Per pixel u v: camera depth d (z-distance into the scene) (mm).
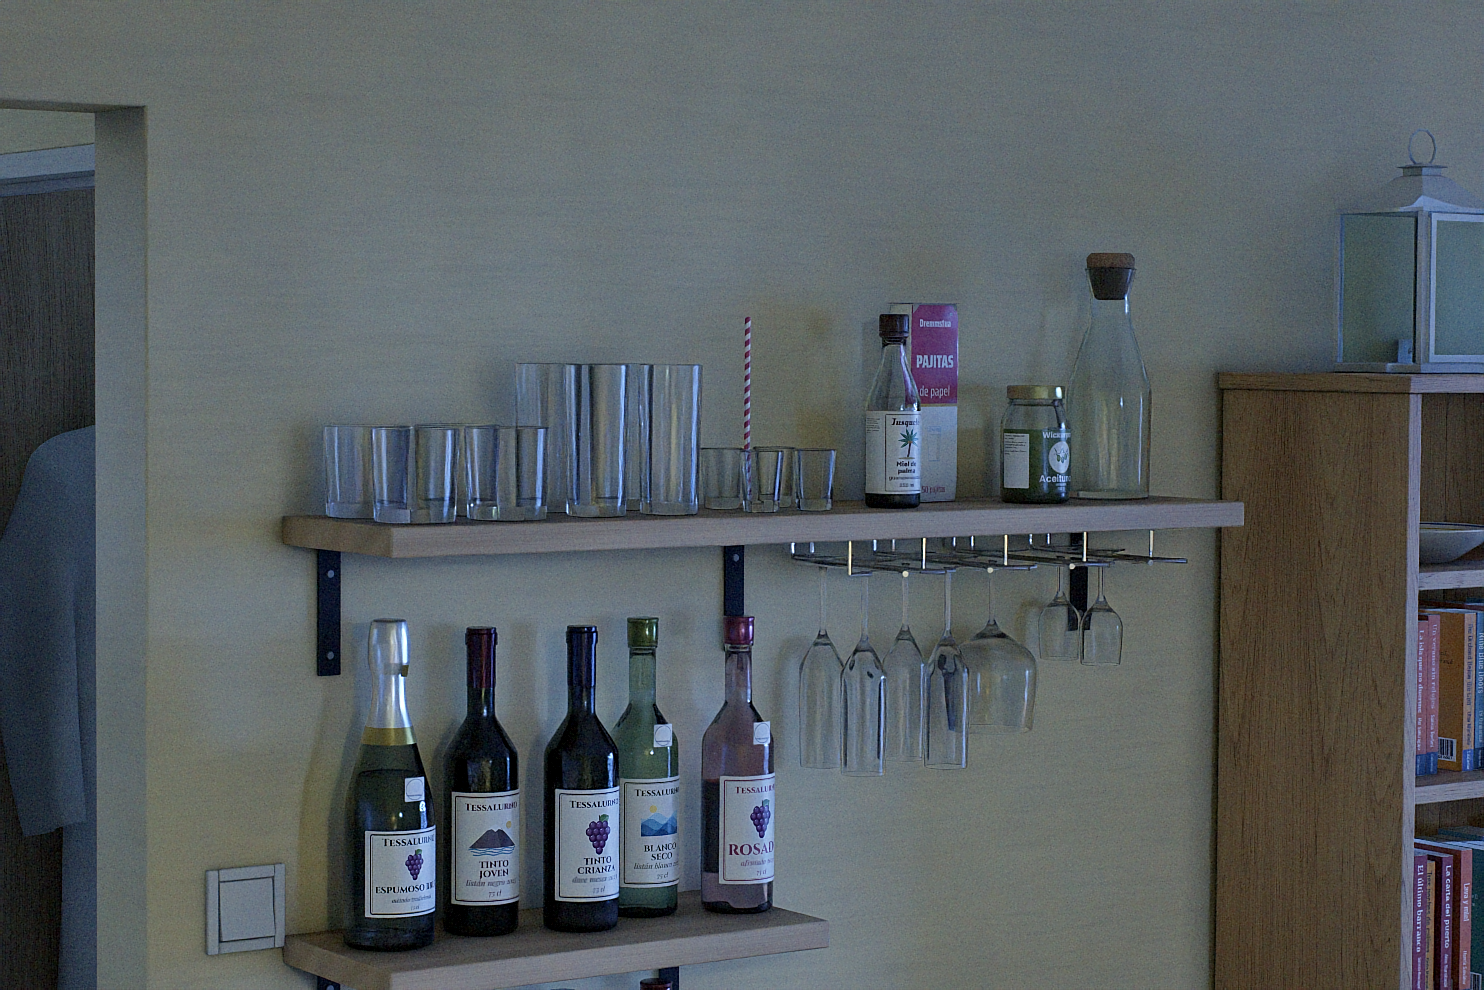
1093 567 3688
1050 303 3634
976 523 3301
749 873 3241
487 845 3107
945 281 3547
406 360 3168
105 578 3100
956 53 3542
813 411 3453
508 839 3119
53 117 3696
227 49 3044
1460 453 3991
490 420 3225
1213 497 3790
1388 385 3541
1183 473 3761
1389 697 3561
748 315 3399
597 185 3285
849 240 3470
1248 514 3741
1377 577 3573
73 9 2955
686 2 3337
